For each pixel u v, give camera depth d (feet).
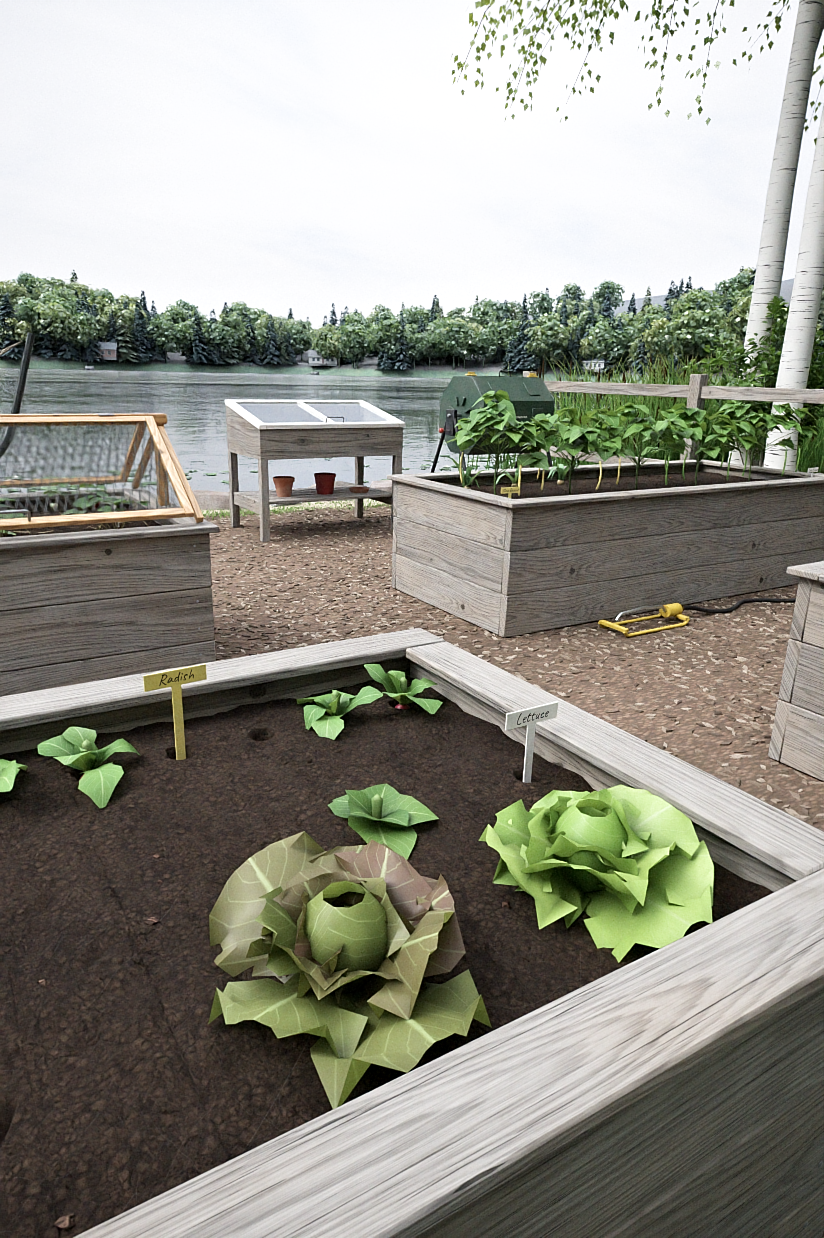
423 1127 1.696
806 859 2.686
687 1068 1.917
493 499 10.316
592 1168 1.974
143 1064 2.083
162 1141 1.886
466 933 2.623
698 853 2.790
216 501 19.941
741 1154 2.417
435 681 4.587
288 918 2.358
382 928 2.291
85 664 7.851
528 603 10.709
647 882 2.570
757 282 23.522
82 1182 1.779
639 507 11.321
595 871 2.539
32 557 7.334
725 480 14.699
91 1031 2.199
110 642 7.921
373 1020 2.120
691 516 11.955
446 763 3.746
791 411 13.956
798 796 6.770
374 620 11.311
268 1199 1.541
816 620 6.859
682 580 12.248
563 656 10.033
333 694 4.139
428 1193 1.559
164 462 8.409
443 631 10.890
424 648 4.658
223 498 19.997
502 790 3.531
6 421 8.076
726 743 7.718
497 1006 2.305
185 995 2.308
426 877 2.622
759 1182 2.549
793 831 2.852
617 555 11.352
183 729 3.758
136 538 7.698
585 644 10.526
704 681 9.334
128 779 3.535
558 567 10.817
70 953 2.468
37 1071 2.066
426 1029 2.016
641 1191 2.143
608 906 2.693
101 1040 2.165
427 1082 1.803
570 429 11.690
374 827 3.143
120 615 7.900
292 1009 2.100
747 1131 2.395
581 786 3.565
